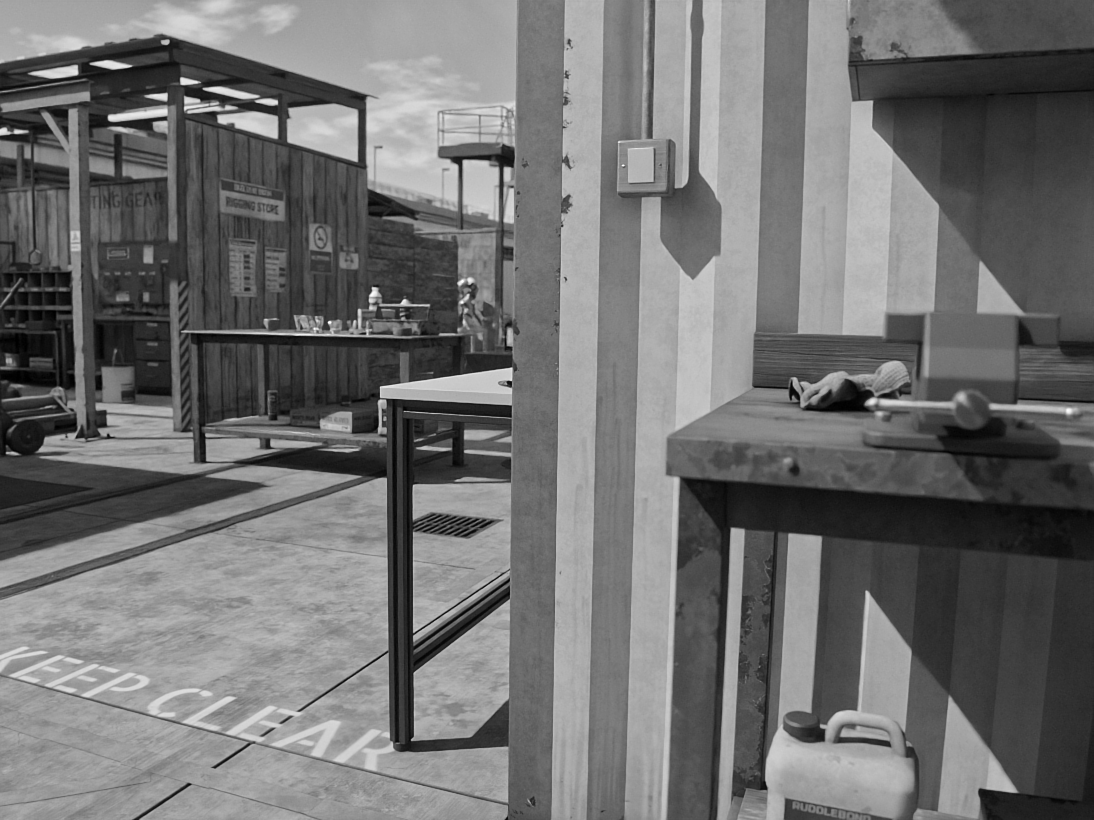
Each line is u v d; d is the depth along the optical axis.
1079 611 1.314
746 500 0.888
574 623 1.623
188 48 6.973
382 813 1.744
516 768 1.696
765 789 1.439
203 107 7.156
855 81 1.243
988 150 1.332
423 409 1.903
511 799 1.707
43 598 2.970
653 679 1.612
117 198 10.533
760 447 0.834
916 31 1.121
